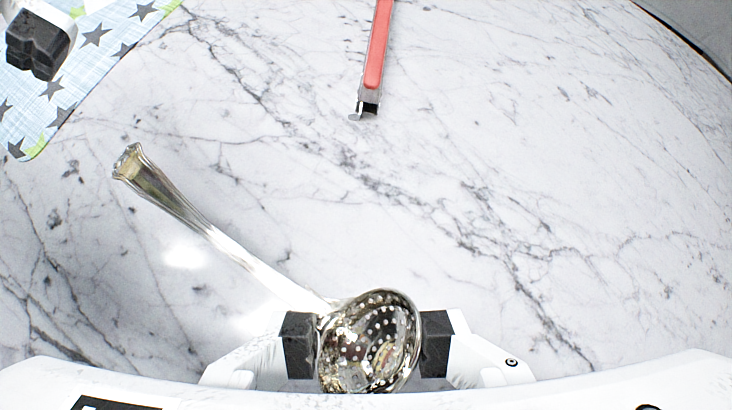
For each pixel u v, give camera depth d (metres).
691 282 0.261
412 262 0.246
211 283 0.227
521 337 0.233
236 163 0.259
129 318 0.212
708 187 0.305
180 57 0.290
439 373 0.105
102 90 0.272
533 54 0.333
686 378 0.058
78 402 0.057
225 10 0.315
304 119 0.277
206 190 0.249
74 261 0.219
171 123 0.266
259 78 0.288
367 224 0.252
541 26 0.353
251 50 0.298
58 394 0.058
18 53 0.070
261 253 0.238
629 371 0.066
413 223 0.256
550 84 0.321
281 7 0.321
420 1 0.343
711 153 0.326
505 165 0.281
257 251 0.238
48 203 0.231
